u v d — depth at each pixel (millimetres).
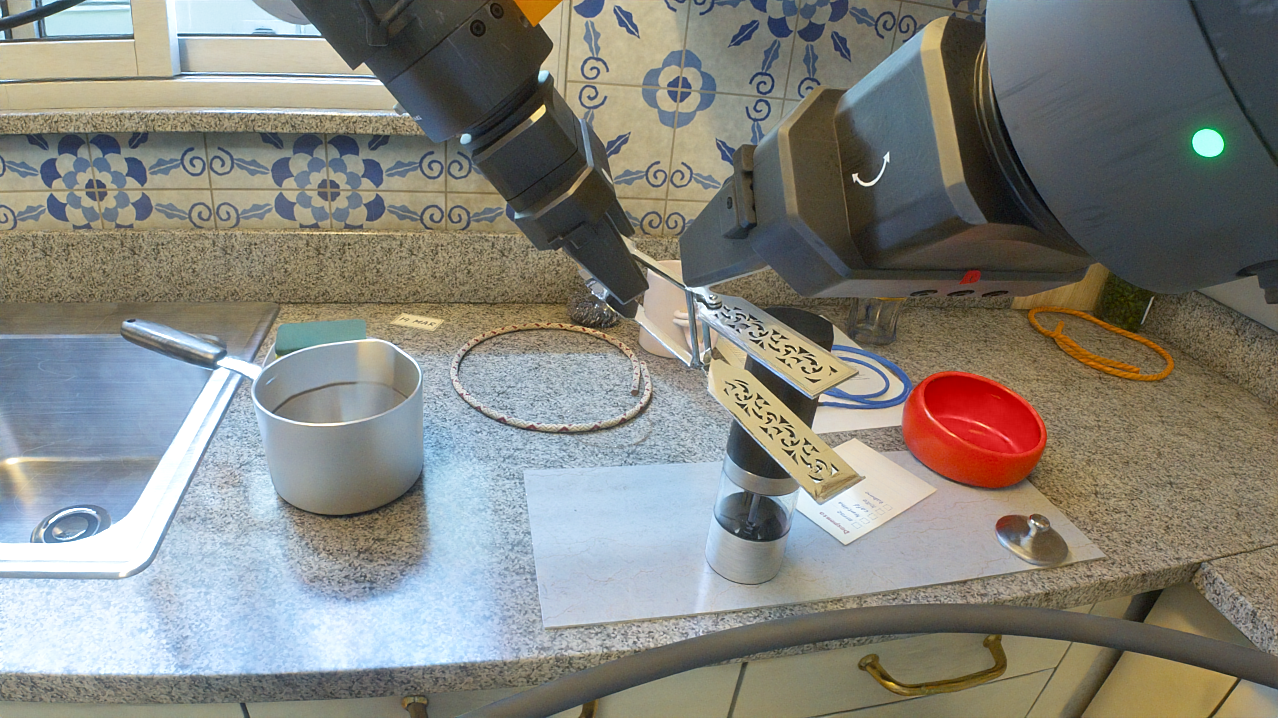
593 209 383
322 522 562
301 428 521
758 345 327
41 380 791
